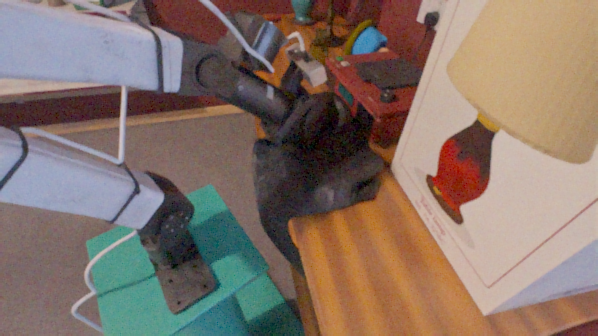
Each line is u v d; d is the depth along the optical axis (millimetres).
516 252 277
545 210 243
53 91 1386
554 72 223
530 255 262
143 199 324
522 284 275
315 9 1720
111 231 484
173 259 415
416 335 315
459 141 337
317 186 458
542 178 242
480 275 329
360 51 827
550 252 243
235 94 357
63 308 1024
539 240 252
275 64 895
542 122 237
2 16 180
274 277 1124
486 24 279
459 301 344
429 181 407
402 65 667
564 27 212
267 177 522
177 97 1885
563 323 327
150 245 390
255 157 554
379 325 322
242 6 1609
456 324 324
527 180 256
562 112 220
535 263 258
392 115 532
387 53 754
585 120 206
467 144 324
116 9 1236
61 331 967
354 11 1165
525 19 240
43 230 1275
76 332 966
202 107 1982
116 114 1860
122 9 1237
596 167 202
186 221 380
